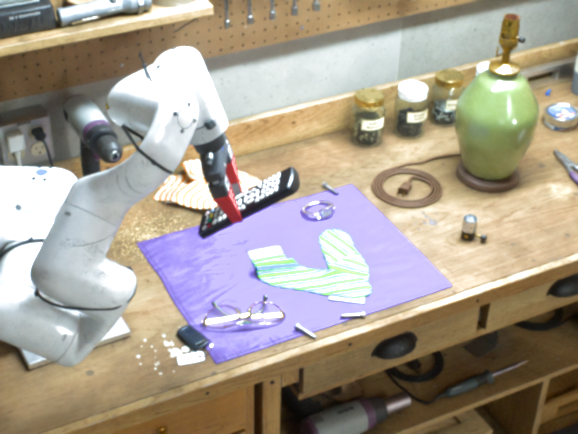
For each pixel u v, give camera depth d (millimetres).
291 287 2020
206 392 1819
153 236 2146
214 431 1952
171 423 1886
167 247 2116
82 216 1442
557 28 2675
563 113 2513
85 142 2007
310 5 2257
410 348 2045
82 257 1440
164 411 1797
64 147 2197
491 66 2185
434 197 2269
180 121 1448
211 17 2161
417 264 2088
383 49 2450
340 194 2278
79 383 1807
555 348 2486
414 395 2354
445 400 2343
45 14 1847
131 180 1440
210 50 2203
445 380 2393
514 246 2144
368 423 2230
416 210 2238
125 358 1859
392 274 2061
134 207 2226
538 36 2659
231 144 2364
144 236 2145
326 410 2227
